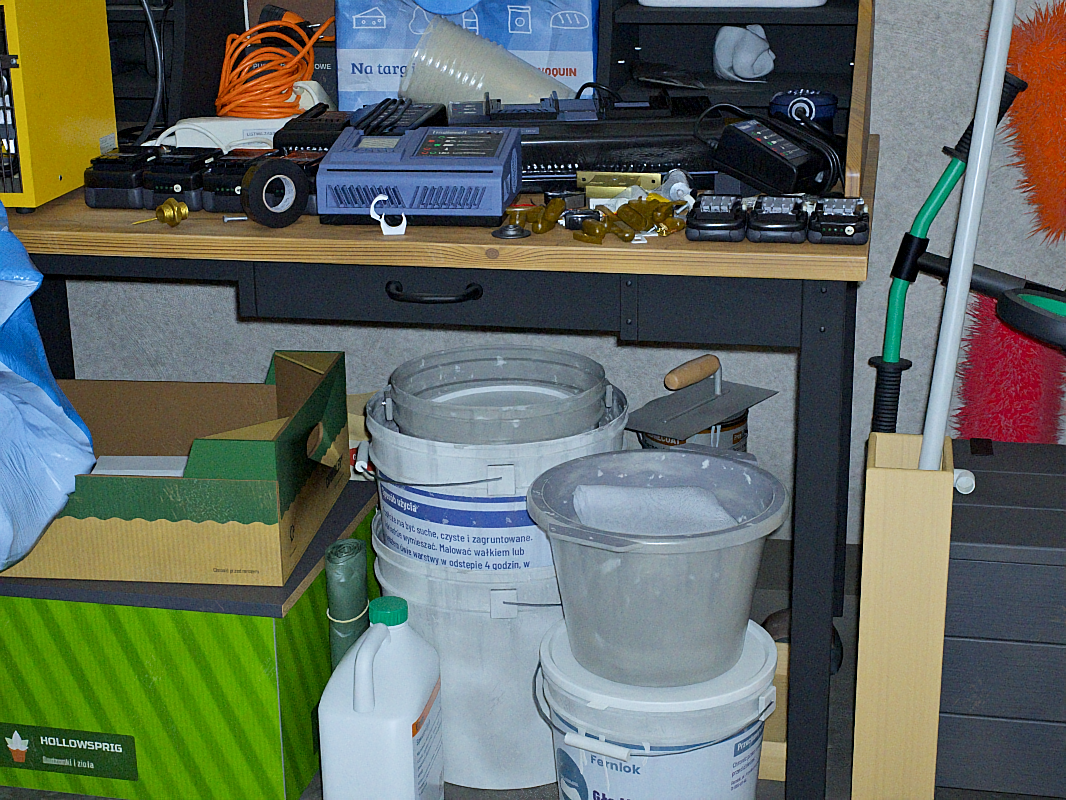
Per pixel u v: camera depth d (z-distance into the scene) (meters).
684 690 1.977
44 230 2.023
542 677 2.209
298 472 2.218
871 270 2.657
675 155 2.154
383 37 2.533
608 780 2.001
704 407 2.600
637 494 2.052
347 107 2.559
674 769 1.977
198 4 2.518
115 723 2.221
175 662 2.173
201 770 2.214
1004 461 2.358
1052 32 2.363
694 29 2.579
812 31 2.545
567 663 2.046
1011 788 2.189
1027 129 2.421
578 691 1.976
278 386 2.478
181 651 2.166
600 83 2.353
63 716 2.236
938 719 2.017
